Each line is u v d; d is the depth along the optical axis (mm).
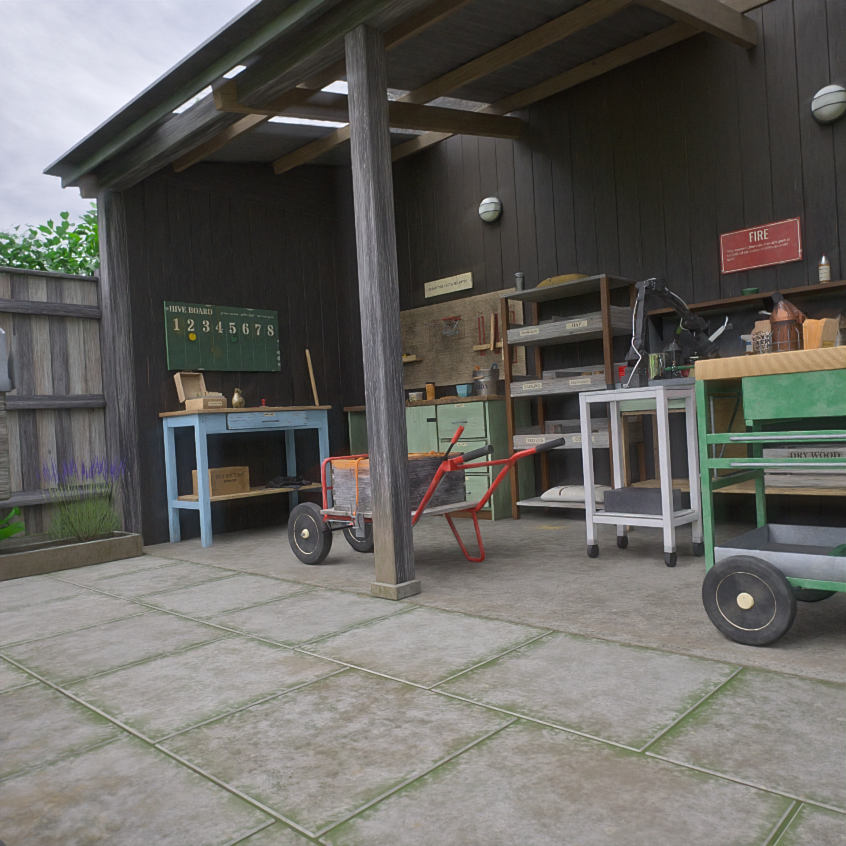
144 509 4599
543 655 2071
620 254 4680
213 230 5045
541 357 5110
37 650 2410
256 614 2721
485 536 4213
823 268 3738
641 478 4595
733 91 4148
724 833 1160
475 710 1706
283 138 4891
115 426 4526
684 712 1629
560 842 1161
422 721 1660
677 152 4390
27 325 4329
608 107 4694
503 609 2585
